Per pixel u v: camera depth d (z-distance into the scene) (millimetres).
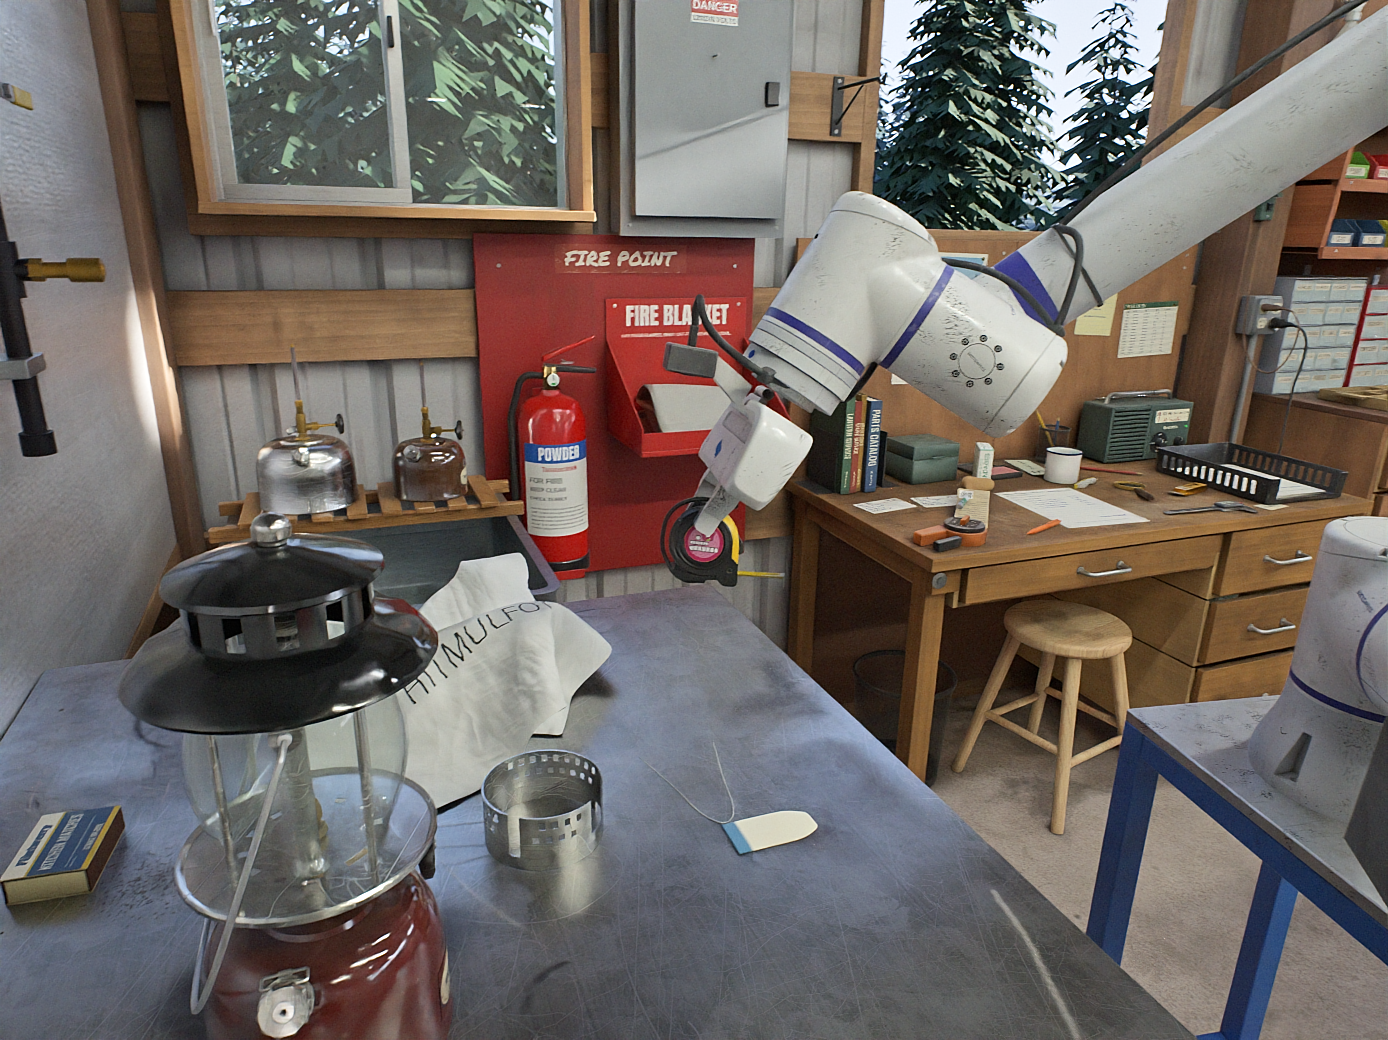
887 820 726
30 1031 523
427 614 972
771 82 1865
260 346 1789
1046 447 2484
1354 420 2413
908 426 2394
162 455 1657
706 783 770
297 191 1719
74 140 1282
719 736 842
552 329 1976
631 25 1769
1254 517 2056
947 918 623
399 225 1817
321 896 444
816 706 898
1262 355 2645
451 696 811
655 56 1779
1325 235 2453
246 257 1785
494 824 661
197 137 1534
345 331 1837
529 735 765
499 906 626
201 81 1607
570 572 1964
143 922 606
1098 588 2426
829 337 743
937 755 2290
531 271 1924
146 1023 530
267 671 403
